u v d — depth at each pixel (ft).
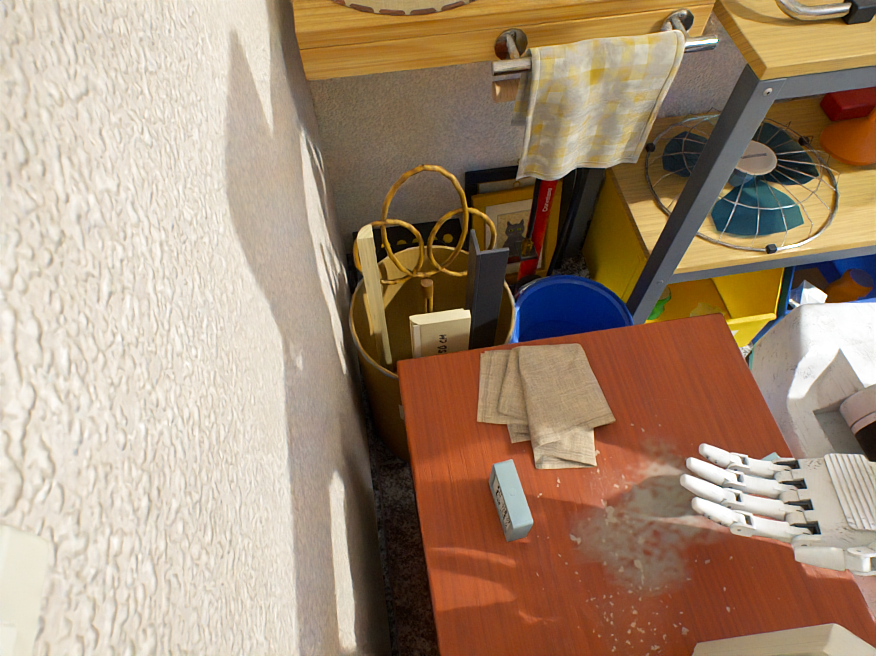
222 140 1.028
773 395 3.188
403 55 2.235
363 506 2.794
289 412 1.271
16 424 0.369
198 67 0.942
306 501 1.320
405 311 3.770
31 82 0.447
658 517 1.888
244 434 0.886
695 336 2.223
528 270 4.195
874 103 3.774
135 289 0.573
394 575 3.648
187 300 0.719
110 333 0.509
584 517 1.890
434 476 1.957
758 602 1.766
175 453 0.612
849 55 2.218
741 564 1.819
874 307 3.148
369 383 3.261
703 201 2.804
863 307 3.149
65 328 0.440
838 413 3.121
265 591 0.878
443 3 2.133
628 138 2.531
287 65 2.313
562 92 2.239
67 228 0.465
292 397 1.334
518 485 1.743
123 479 0.494
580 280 3.821
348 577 1.862
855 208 3.485
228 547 0.738
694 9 2.282
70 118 0.497
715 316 2.267
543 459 1.979
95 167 0.529
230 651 0.693
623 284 4.136
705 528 1.872
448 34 2.198
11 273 0.387
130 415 0.523
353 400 3.135
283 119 1.928
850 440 3.047
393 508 3.852
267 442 1.027
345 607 1.698
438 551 1.839
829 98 3.836
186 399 0.666
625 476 1.956
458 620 1.742
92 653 0.416
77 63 0.526
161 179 0.692
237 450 0.837
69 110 0.498
